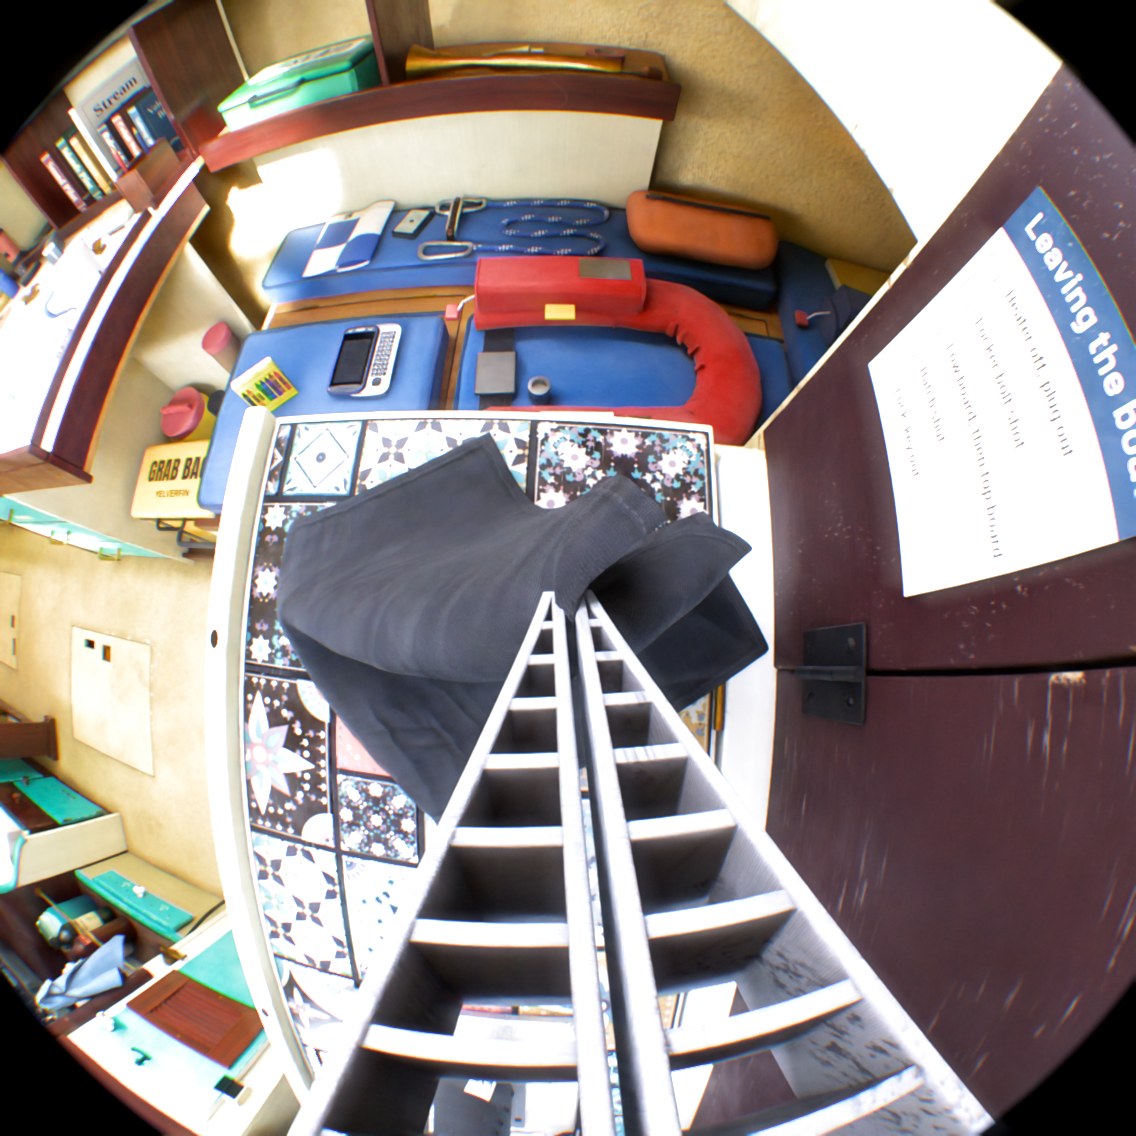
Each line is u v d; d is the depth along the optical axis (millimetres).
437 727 231
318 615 193
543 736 68
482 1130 116
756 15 170
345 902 212
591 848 226
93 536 726
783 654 234
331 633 186
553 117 542
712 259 679
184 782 953
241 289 922
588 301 602
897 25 63
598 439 266
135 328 423
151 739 965
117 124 224
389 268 697
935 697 117
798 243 787
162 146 307
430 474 257
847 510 180
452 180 675
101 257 353
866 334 155
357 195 677
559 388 656
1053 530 74
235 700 228
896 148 114
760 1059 141
